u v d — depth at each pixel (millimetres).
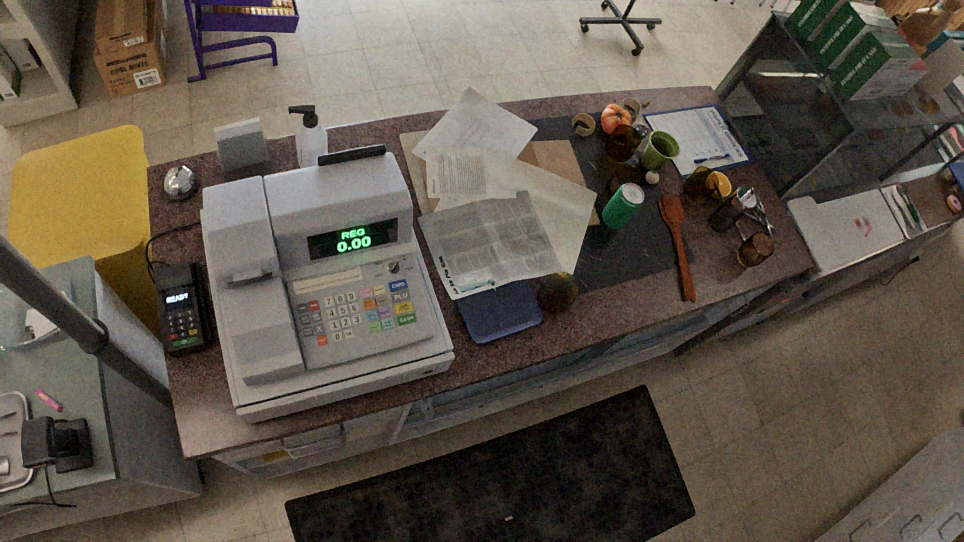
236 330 843
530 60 2931
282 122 2432
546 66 2938
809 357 2546
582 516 2000
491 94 2760
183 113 2343
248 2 2145
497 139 1399
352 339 956
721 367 2405
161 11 2394
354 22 2788
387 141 1331
